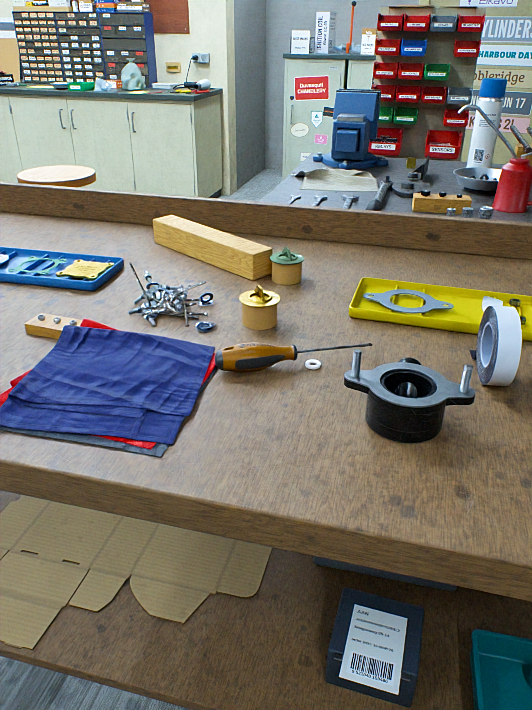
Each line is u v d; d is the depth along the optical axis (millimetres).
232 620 906
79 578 969
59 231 1120
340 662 788
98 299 844
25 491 542
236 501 487
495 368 605
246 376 662
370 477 515
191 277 921
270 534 487
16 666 1295
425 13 2503
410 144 2767
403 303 833
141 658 850
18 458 533
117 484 506
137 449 544
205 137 4366
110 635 882
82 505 531
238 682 821
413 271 954
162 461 531
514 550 445
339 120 1600
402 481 511
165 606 923
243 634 886
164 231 1032
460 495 496
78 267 913
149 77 4478
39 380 622
